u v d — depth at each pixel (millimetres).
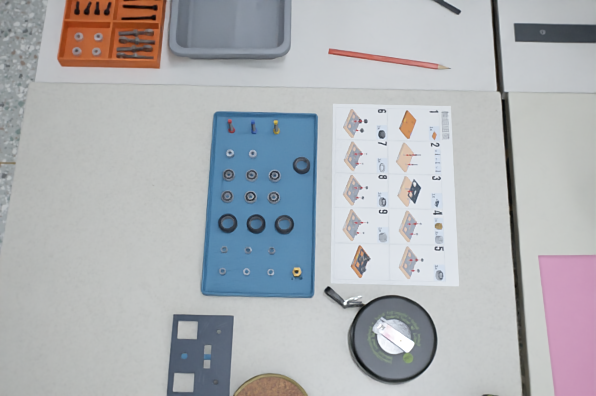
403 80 1092
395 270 976
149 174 1022
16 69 1964
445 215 1001
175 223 999
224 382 920
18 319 956
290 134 1039
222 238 989
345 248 986
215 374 923
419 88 1088
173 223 999
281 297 962
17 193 1014
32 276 975
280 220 990
